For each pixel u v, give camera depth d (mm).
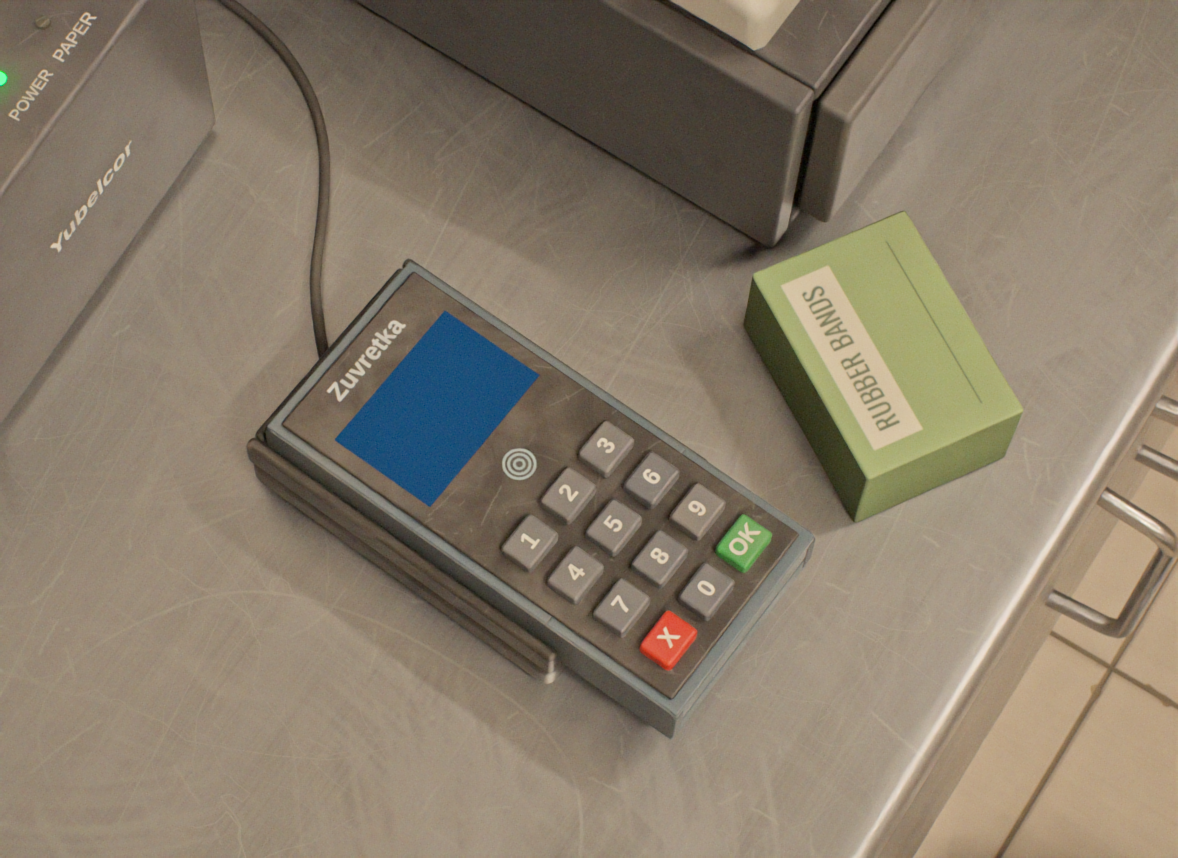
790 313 972
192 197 1033
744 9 922
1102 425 1001
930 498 989
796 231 1030
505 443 943
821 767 950
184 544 979
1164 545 1279
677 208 1034
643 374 1007
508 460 941
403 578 961
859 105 948
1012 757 1892
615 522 927
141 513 984
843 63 971
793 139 949
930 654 966
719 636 917
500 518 933
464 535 930
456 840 938
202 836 938
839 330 970
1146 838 1870
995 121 1050
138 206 1009
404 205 1033
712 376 1007
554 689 960
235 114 1047
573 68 999
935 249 1028
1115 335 1015
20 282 945
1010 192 1038
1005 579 977
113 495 986
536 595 922
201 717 954
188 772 947
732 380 1006
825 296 975
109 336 1011
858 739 954
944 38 1009
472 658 964
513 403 949
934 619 971
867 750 952
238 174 1037
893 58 956
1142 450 1429
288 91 1052
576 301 1018
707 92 956
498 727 954
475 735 953
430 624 969
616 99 998
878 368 964
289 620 969
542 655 929
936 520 986
